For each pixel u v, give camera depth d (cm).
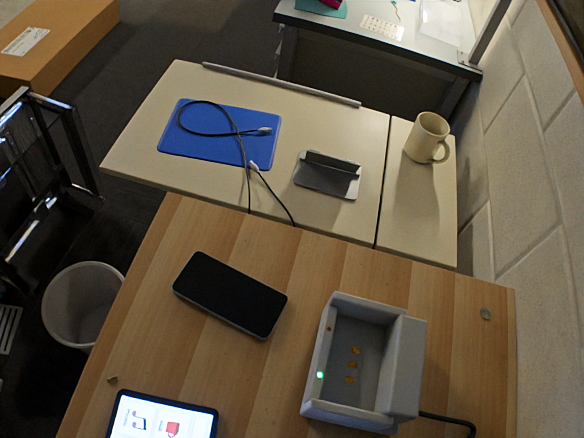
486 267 77.0
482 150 93.8
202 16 249.2
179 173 82.2
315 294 59.0
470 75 104.4
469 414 51.9
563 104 61.9
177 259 58.8
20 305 134.1
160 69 214.0
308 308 57.7
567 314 48.8
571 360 45.2
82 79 202.4
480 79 104.4
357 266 62.5
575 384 42.9
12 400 116.0
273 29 250.6
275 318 55.3
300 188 84.5
